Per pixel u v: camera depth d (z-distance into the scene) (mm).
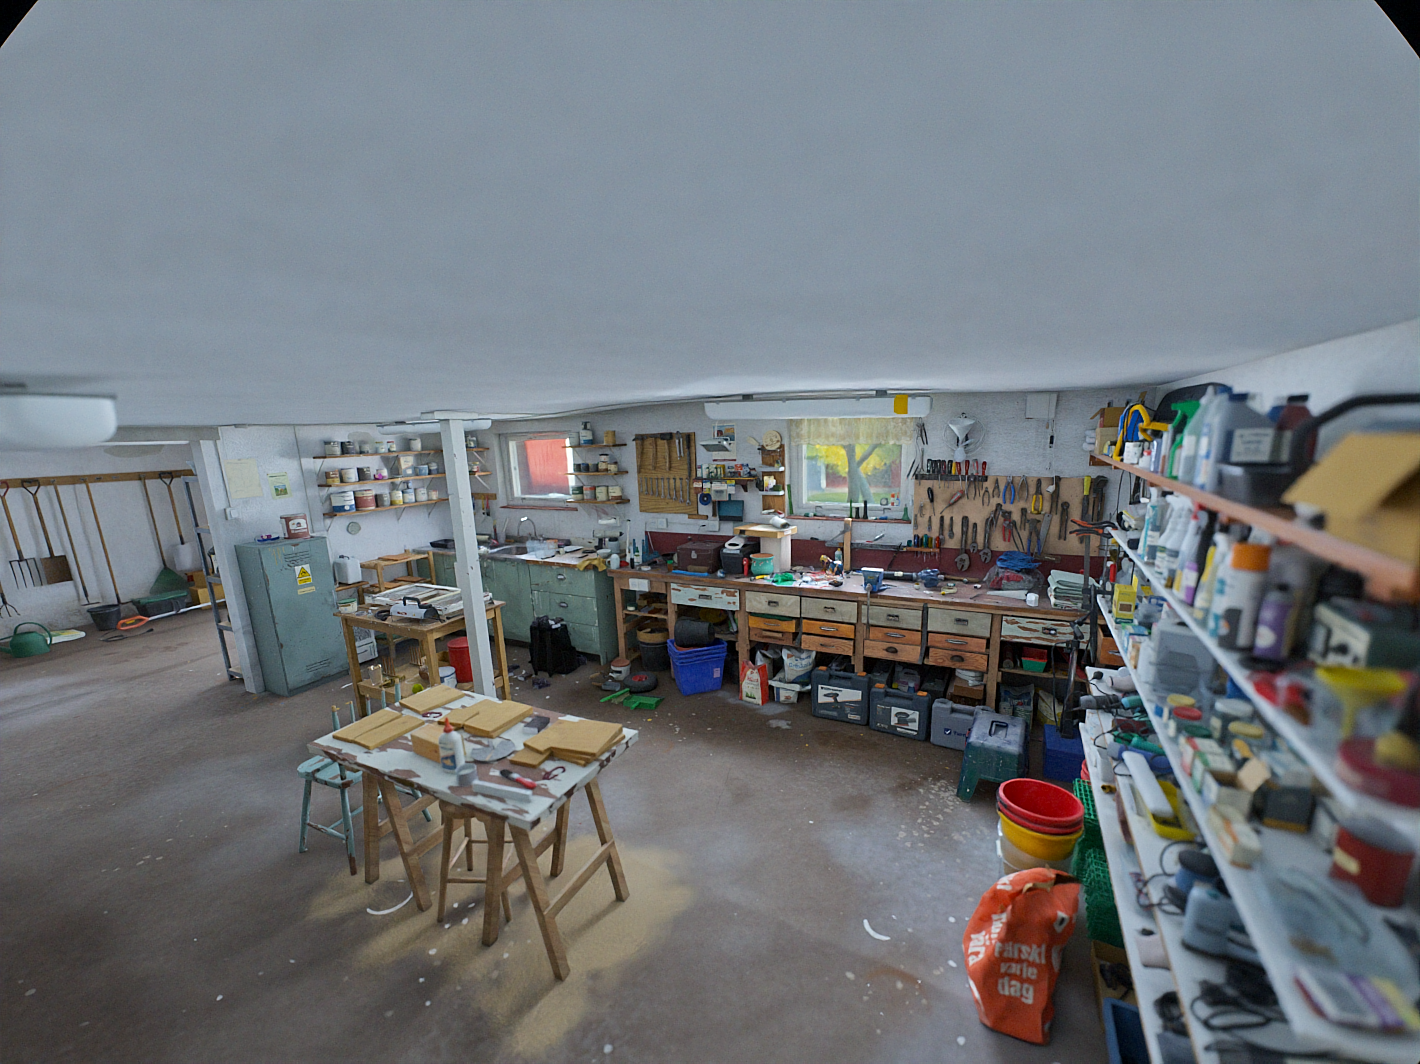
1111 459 2740
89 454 6689
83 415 1348
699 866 2643
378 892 2552
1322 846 1209
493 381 1795
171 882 2666
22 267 554
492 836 2095
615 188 418
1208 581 1464
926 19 255
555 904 2121
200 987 2143
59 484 6486
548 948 2096
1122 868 2039
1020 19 258
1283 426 1347
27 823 3139
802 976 2088
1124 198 471
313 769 2685
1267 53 289
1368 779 779
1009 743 2961
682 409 4791
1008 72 296
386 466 5510
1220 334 1290
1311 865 1168
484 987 2091
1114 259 649
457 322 874
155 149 346
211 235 485
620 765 3485
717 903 2429
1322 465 841
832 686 3880
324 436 4992
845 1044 1853
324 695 4588
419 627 3648
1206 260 669
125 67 271
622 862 2685
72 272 575
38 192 397
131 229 468
